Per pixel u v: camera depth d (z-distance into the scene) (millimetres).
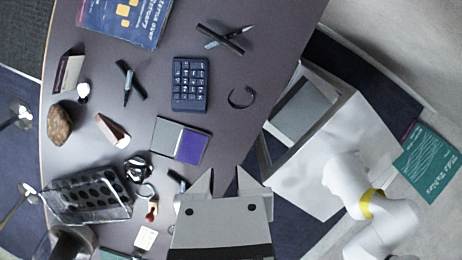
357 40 1029
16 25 1201
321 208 916
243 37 496
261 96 557
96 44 492
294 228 2072
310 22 478
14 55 1300
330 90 1321
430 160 1324
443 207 1109
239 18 477
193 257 128
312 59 1387
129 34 460
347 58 1377
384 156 806
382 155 803
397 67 1007
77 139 608
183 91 527
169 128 591
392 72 1244
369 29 713
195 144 601
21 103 1460
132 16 443
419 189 1344
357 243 528
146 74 530
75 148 621
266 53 512
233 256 127
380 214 524
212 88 548
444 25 311
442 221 1075
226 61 520
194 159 621
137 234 788
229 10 469
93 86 539
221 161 639
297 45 502
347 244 561
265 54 513
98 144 615
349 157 768
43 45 1291
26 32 1235
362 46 1096
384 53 916
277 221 2018
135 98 556
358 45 1139
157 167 648
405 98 1492
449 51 393
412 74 910
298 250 2246
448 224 1021
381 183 1738
